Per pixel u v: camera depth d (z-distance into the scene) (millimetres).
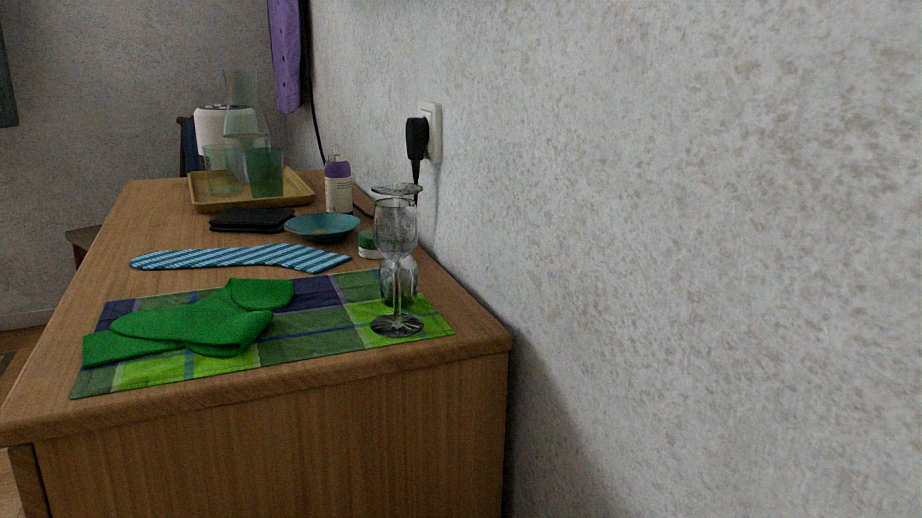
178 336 575
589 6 463
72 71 2159
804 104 304
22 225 2245
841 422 304
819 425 316
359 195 1176
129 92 2247
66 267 2346
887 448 284
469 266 755
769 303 337
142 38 2211
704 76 364
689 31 371
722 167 358
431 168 850
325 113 1602
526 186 591
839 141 289
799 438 329
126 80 2232
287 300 675
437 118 789
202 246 864
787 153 316
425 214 898
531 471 652
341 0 1272
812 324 314
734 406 370
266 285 692
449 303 687
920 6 250
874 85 271
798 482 332
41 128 2176
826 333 307
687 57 375
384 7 980
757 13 324
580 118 491
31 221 2253
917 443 271
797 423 329
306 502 591
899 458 279
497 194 655
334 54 1404
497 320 649
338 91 1407
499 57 615
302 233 858
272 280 700
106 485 508
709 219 372
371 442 599
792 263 321
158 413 498
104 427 486
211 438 532
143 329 594
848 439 302
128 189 1189
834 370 305
